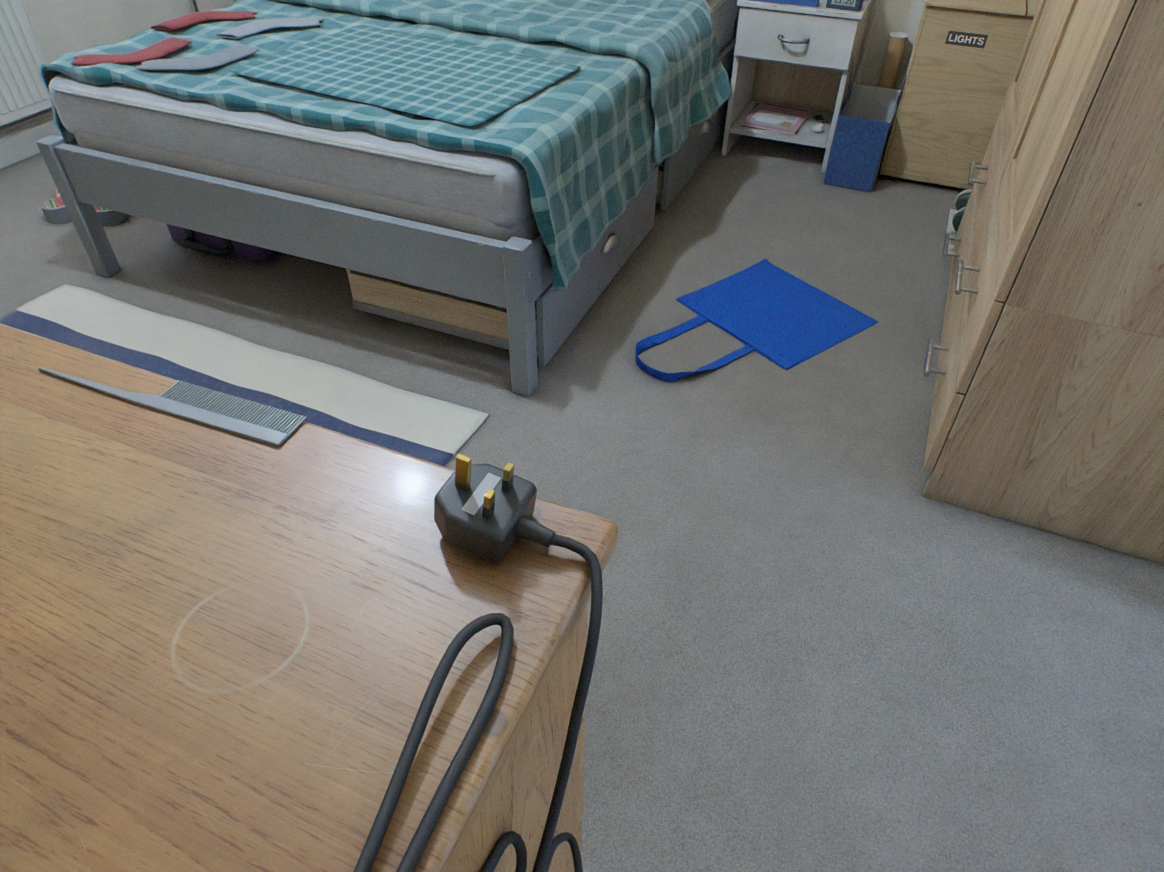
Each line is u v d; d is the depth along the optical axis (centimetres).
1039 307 132.7
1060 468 149.6
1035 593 147.8
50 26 289.9
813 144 288.0
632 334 210.9
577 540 44.6
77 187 210.5
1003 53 249.5
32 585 41.8
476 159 162.6
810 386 194.7
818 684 132.9
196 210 197.4
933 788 119.8
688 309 220.5
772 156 303.6
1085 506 152.5
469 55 204.9
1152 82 108.0
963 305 173.0
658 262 240.3
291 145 176.9
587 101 183.2
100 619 40.2
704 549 154.8
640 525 159.4
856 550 155.1
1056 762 123.2
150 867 31.4
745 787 119.6
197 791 33.7
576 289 202.0
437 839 32.4
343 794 33.7
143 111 189.0
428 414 183.5
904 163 281.4
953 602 146.0
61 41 295.0
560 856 64.9
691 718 127.9
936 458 159.4
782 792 119.1
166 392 53.8
